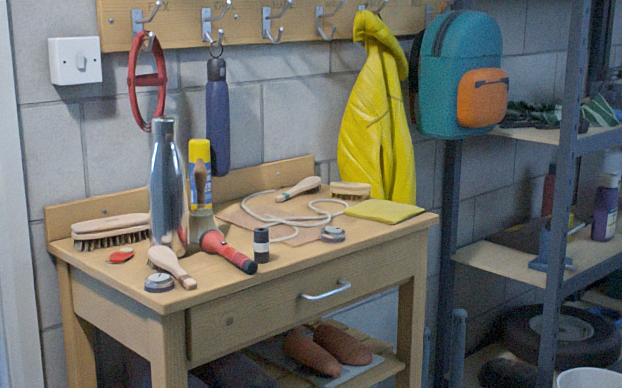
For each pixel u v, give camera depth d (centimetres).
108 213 151.3
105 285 132.8
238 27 164.3
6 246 138.1
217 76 156.7
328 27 182.9
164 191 130.7
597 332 257.6
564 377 215.6
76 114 144.0
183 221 133.8
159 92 150.9
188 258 135.7
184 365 124.0
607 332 256.0
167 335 120.4
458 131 197.7
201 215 143.6
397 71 190.4
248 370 148.7
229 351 131.8
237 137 172.3
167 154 130.1
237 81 169.2
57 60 135.5
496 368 238.1
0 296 140.6
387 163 185.7
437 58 194.1
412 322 166.9
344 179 189.7
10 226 137.6
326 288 143.2
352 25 188.5
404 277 159.8
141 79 145.9
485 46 196.8
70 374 150.0
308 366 163.7
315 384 160.2
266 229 132.9
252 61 171.0
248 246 142.1
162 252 129.7
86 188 148.5
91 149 147.6
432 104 197.8
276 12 170.8
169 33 152.7
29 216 141.5
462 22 192.0
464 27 191.0
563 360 244.7
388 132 184.8
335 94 191.7
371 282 152.4
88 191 148.9
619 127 221.8
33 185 140.8
